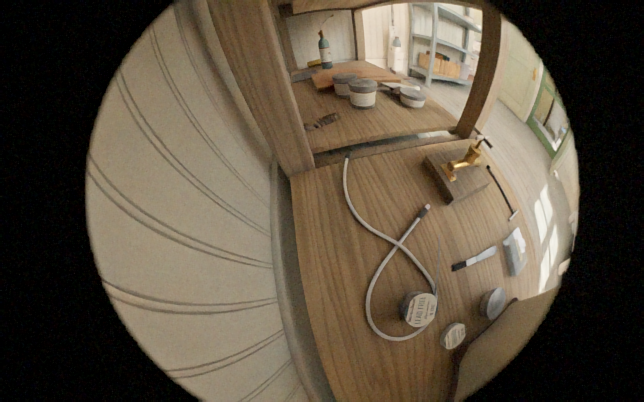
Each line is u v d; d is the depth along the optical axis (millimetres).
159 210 67
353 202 289
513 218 192
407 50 942
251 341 104
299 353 158
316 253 247
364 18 672
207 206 133
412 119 412
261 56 131
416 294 175
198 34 69
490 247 185
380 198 286
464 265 184
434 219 246
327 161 381
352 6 467
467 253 197
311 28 730
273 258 259
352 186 308
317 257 243
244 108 262
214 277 109
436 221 243
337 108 483
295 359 147
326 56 748
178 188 94
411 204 270
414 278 200
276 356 121
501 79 138
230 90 202
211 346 52
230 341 77
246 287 154
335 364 134
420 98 404
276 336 154
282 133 249
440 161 278
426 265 207
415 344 133
